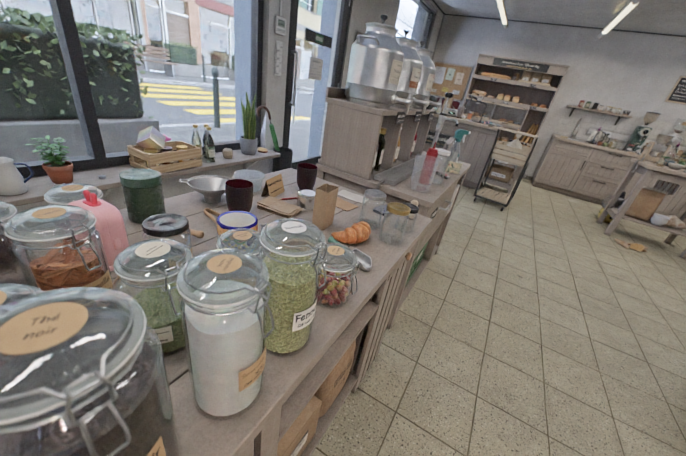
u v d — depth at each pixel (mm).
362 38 1233
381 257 830
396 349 1520
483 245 2809
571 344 1786
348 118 1327
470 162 4459
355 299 654
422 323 1723
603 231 3811
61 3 1394
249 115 2402
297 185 1217
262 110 2683
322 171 1492
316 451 1051
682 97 4527
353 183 1440
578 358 1691
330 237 819
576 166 4985
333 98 1350
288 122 3008
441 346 1591
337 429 1128
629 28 4447
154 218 607
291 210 961
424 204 1276
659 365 1757
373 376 1358
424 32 5482
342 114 1334
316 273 421
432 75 1717
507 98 5383
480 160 4382
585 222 4020
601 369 1646
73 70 1515
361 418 1180
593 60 4874
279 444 786
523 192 4895
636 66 4661
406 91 1508
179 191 2214
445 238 2800
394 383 1345
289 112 2966
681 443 1328
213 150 2158
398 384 1344
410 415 1226
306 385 717
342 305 630
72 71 1520
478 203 3941
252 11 2322
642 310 2271
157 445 270
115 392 213
